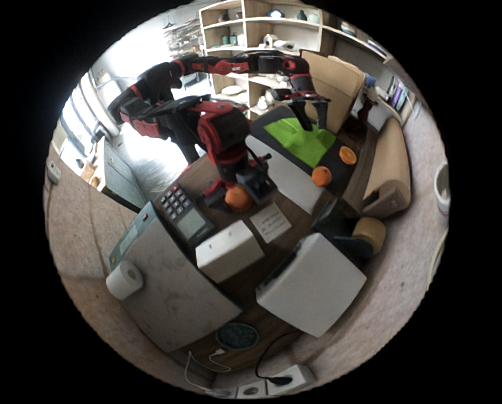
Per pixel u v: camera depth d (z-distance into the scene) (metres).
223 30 0.594
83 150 0.701
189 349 0.202
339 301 0.175
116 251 0.295
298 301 0.188
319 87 0.358
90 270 0.184
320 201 0.371
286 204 0.373
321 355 0.104
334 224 0.321
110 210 0.583
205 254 0.217
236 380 0.107
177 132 0.202
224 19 0.369
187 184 0.407
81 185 0.347
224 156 0.215
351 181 0.372
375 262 0.230
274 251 0.330
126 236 0.315
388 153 0.251
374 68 0.270
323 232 0.316
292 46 0.517
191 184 0.406
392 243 0.202
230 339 0.229
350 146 0.451
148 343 0.152
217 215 0.369
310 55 0.248
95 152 0.752
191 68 0.335
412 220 0.151
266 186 0.207
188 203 0.348
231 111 0.167
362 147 0.447
